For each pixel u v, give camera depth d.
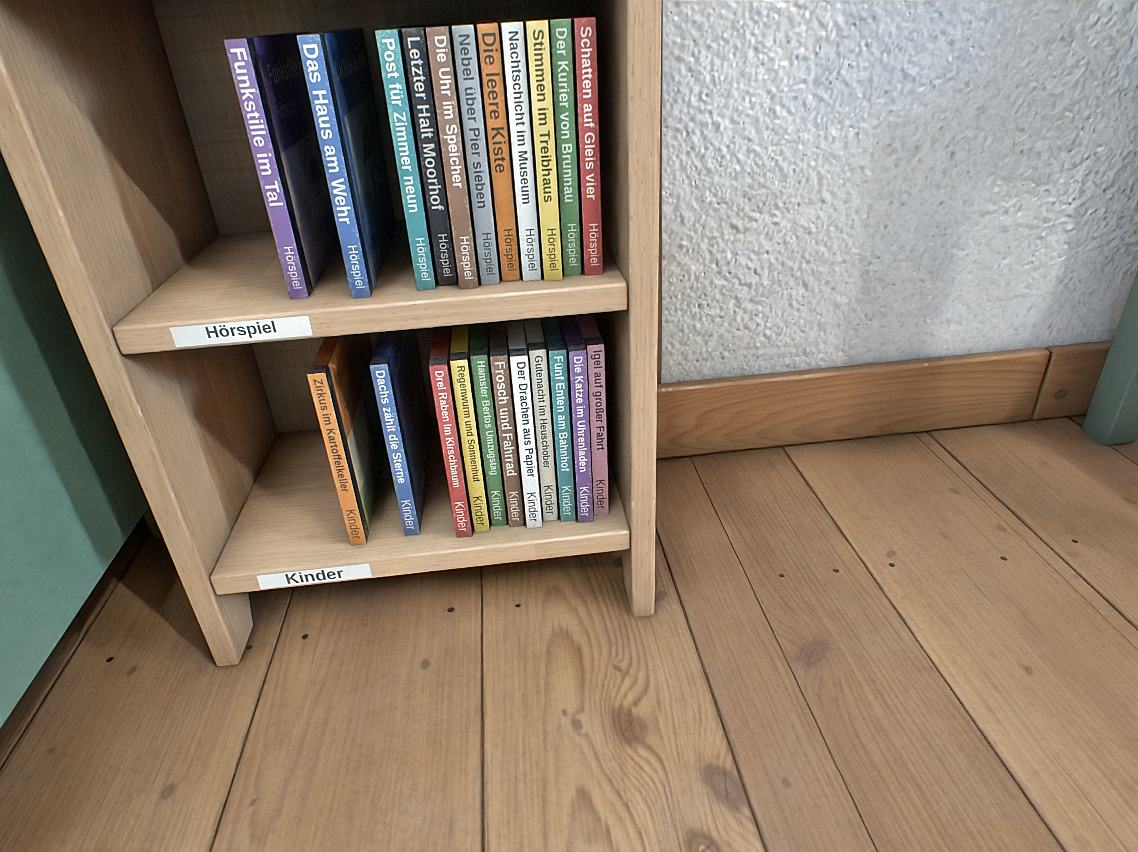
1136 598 0.494
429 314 0.381
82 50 0.367
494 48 0.341
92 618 0.530
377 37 0.330
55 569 0.418
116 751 0.431
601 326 0.515
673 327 0.624
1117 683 0.436
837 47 0.528
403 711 0.446
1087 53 0.549
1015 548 0.545
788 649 0.472
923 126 0.563
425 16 0.470
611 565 0.552
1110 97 0.567
